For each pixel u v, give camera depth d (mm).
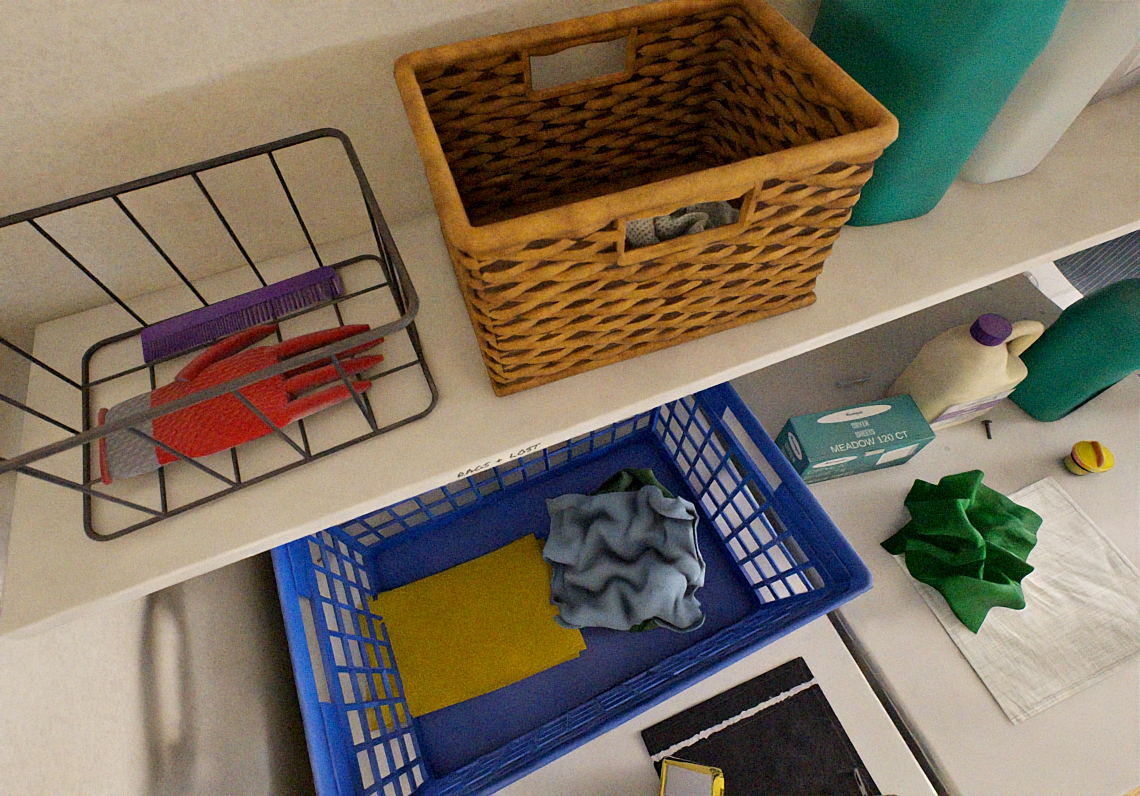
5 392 503
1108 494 840
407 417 460
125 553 408
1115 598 762
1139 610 753
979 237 546
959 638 742
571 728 572
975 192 579
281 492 429
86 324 523
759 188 361
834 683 721
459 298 525
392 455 443
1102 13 446
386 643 725
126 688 518
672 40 482
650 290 411
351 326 484
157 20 384
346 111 478
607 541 720
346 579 702
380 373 472
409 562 813
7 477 473
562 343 434
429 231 574
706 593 778
